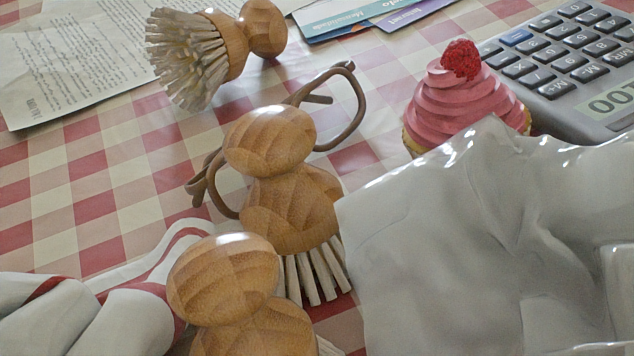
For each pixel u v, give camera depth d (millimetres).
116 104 646
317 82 525
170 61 612
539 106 489
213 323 333
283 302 371
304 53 640
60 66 717
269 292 337
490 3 632
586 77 496
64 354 393
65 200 560
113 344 377
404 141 473
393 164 508
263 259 340
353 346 405
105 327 382
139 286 402
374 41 629
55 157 606
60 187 574
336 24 654
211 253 343
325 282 429
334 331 415
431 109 450
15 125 649
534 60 531
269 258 342
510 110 463
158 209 528
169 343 408
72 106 655
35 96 684
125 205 540
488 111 446
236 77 613
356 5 672
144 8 771
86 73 696
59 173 588
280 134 404
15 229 548
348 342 408
